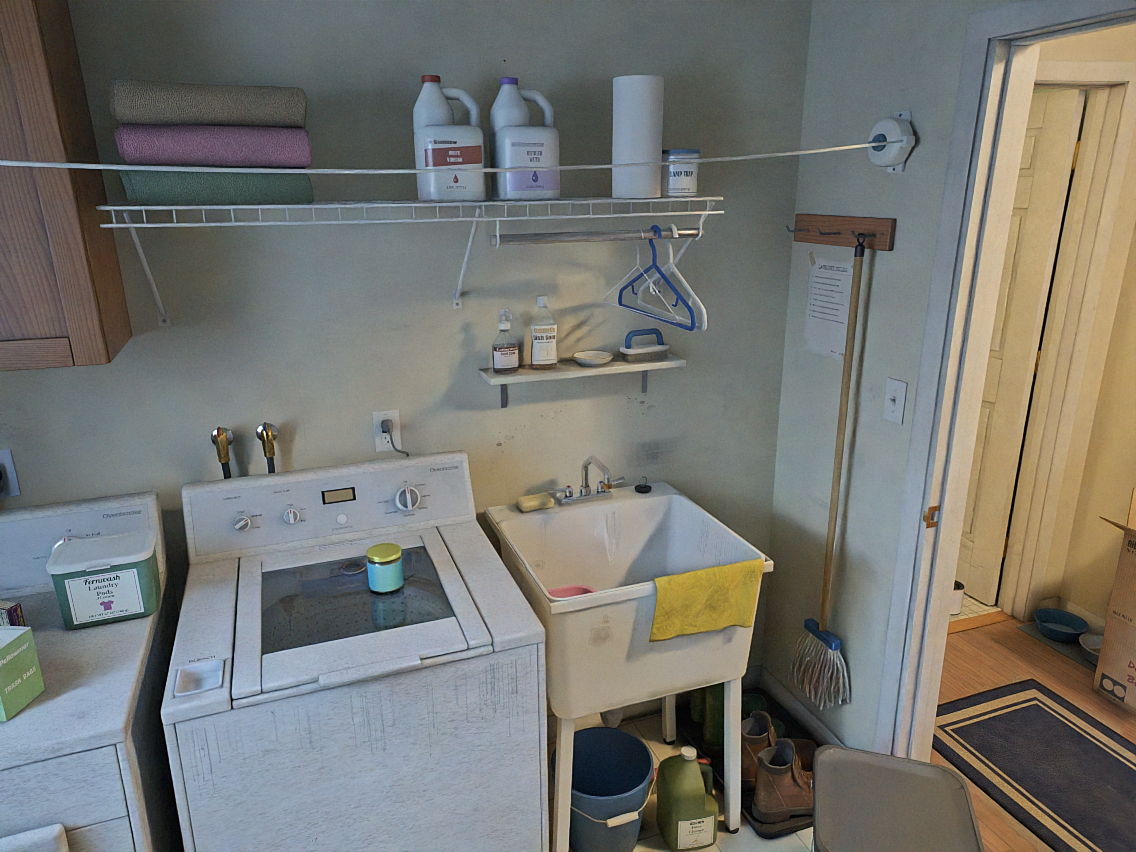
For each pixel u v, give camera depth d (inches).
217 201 64.19
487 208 82.34
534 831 67.78
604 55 82.19
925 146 75.73
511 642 61.60
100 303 62.45
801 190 93.44
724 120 88.71
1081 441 123.42
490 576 70.63
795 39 88.97
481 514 91.82
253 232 75.46
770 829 89.42
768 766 88.00
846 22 83.85
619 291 87.04
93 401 74.84
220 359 77.54
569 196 84.98
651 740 103.52
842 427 87.00
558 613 70.80
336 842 61.29
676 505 94.26
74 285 60.44
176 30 69.21
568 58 81.02
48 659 59.59
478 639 60.78
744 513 105.06
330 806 60.24
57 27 61.09
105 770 52.75
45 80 56.55
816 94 89.30
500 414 89.18
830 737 99.74
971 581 136.95
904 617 84.86
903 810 75.09
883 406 84.60
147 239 72.69
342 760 59.51
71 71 63.67
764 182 92.54
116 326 67.40
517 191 73.69
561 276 87.15
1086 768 98.71
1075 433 122.47
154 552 66.59
